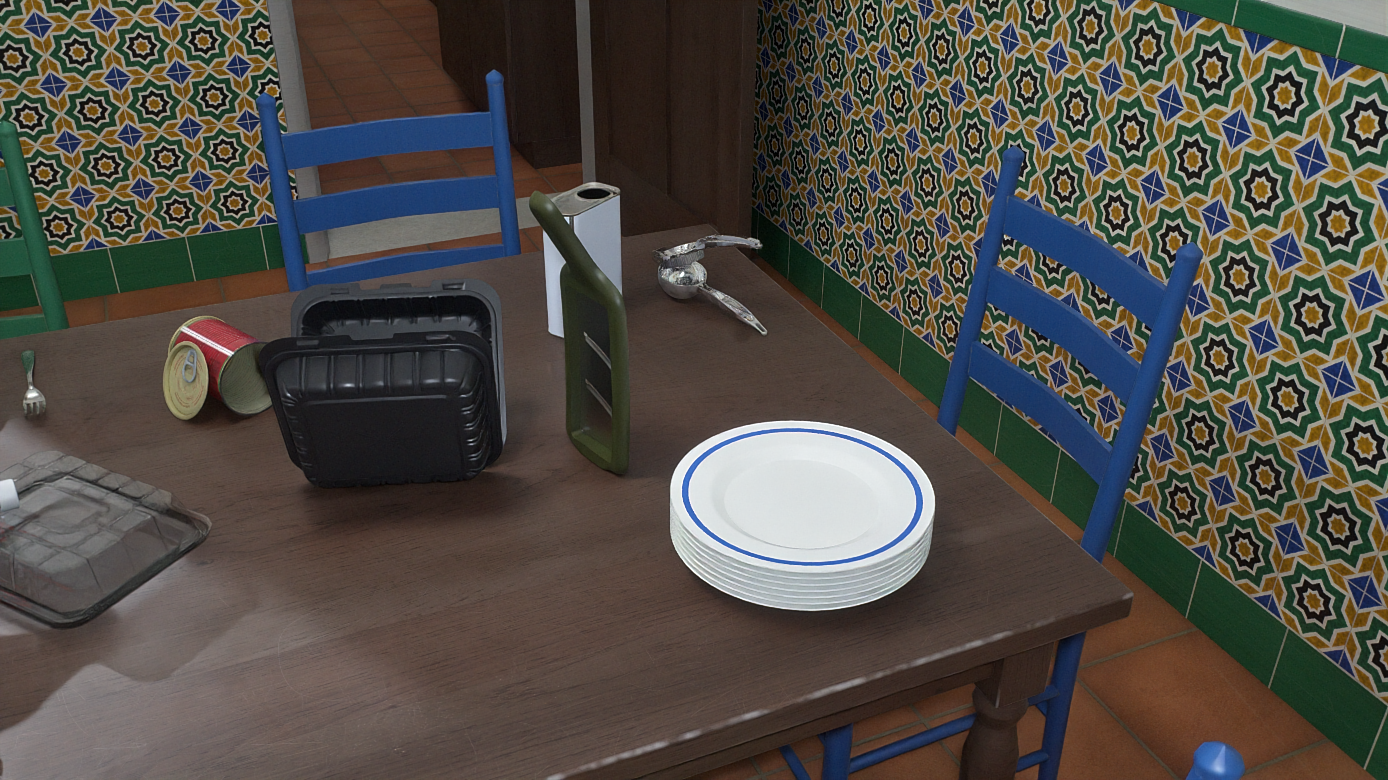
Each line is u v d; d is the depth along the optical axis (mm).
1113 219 2273
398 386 1203
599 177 3860
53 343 1615
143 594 1182
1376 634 1918
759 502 1235
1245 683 2159
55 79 3152
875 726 2066
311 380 1196
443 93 5094
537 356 1593
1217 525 2185
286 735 1028
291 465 1373
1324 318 1889
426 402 1218
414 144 2052
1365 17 1736
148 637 1130
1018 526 1284
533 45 4123
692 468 1263
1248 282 2011
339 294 1375
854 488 1257
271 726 1036
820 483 1264
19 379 1534
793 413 1476
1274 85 1888
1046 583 1204
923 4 2684
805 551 1150
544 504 1312
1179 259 1445
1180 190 2107
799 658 1111
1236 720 2083
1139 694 2134
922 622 1154
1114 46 2182
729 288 1771
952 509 1309
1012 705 1289
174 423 1447
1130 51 2149
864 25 2919
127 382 1529
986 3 2485
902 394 1516
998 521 1291
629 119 3600
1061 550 1250
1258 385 2035
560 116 4279
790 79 3310
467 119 2054
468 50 4580
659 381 1539
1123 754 2016
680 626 1147
